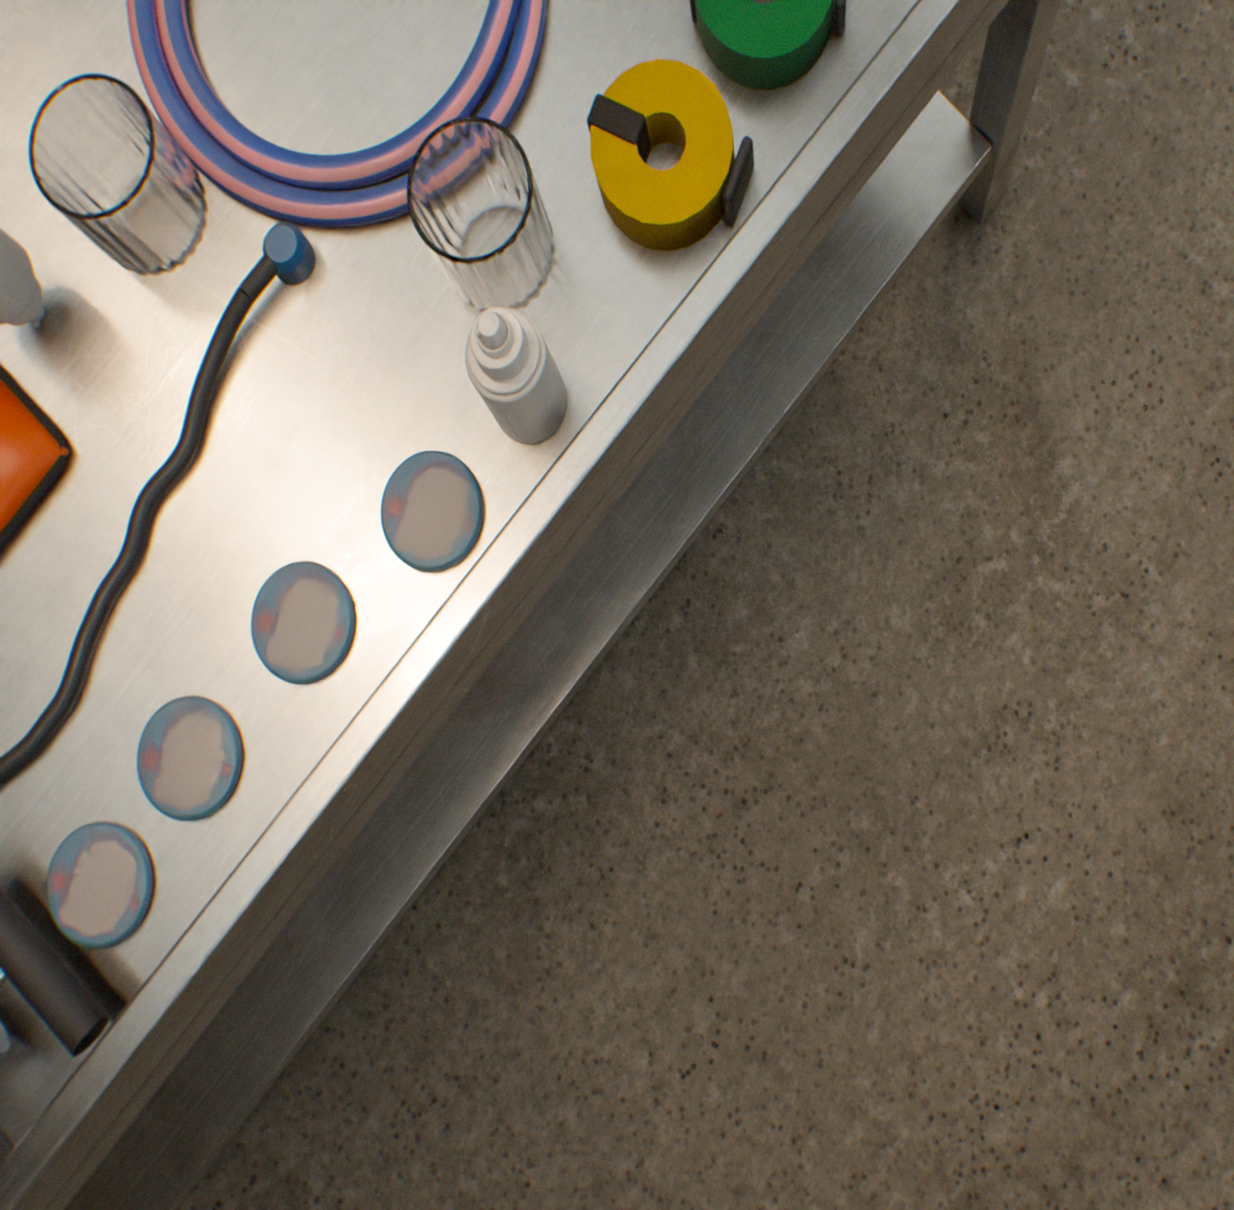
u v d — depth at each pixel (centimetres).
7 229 101.9
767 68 99.7
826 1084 174.2
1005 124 158.5
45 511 100.0
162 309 101.3
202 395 99.2
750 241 95.2
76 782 98.2
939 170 163.6
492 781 157.6
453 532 98.8
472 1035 175.1
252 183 100.3
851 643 179.2
